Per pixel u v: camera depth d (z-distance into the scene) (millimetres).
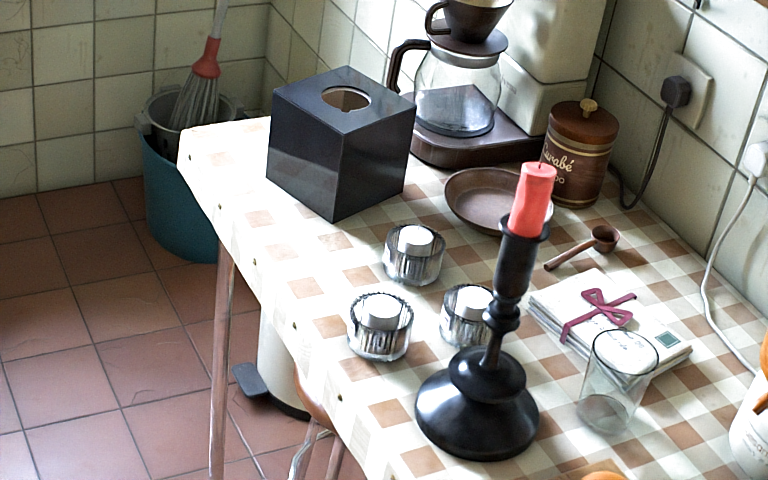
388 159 1399
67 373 2150
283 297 1259
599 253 1413
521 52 1527
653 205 1519
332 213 1371
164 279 2436
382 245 1360
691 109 1402
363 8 2197
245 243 1343
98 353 2212
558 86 1515
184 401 2140
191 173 1495
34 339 2214
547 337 1260
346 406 1146
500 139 1535
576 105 1478
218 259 1621
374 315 1166
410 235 1293
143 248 2517
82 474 1945
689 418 1179
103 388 2133
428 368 1189
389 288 1293
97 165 2672
